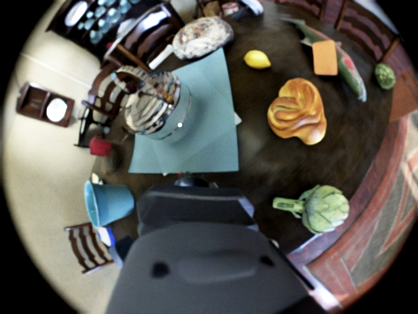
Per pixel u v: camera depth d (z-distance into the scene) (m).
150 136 0.227
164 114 0.197
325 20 0.368
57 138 0.644
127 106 0.201
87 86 0.928
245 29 0.323
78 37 0.377
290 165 0.225
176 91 0.200
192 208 0.084
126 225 0.361
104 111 0.600
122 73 0.527
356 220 0.482
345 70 0.141
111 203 0.261
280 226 0.207
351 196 0.152
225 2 0.703
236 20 0.346
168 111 0.198
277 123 0.221
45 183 0.333
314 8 0.343
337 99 0.196
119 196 0.304
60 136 0.697
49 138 0.519
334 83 0.201
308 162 0.211
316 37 0.180
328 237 0.585
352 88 0.144
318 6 0.203
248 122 0.270
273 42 0.278
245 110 0.276
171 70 0.395
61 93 0.633
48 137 0.506
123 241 0.247
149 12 0.614
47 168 0.410
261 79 0.275
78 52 0.521
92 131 1.293
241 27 0.331
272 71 0.267
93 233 0.528
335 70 0.163
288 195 0.215
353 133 0.172
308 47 0.235
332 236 0.568
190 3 0.904
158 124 0.201
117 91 1.379
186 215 0.073
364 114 0.157
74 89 0.786
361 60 0.147
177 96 0.201
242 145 0.266
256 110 0.268
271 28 0.288
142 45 0.491
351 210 0.546
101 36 0.593
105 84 1.147
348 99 0.182
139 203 0.090
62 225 0.322
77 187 0.705
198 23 0.264
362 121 0.160
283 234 0.200
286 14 0.276
